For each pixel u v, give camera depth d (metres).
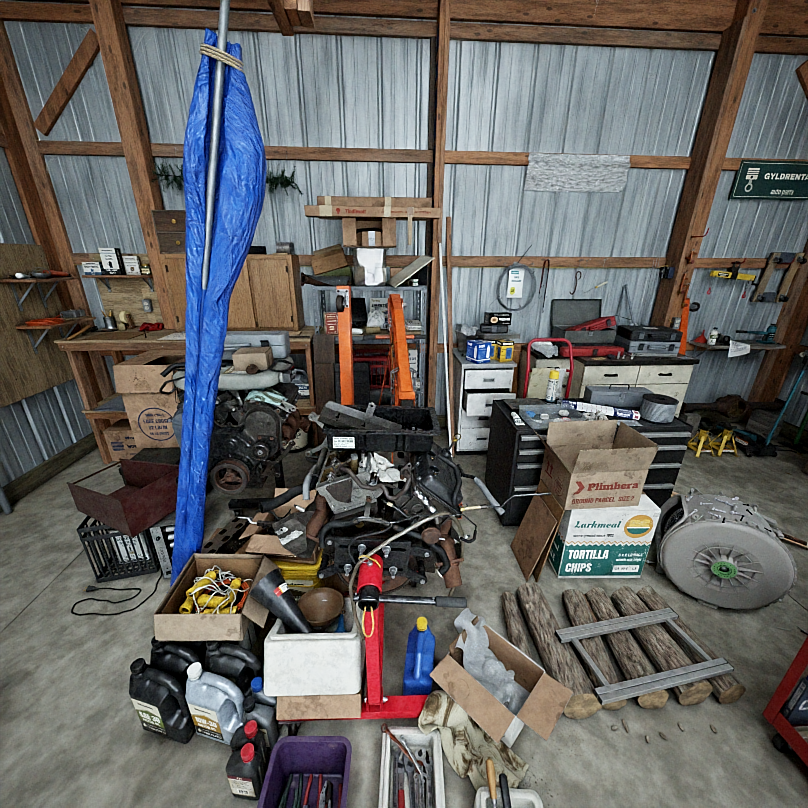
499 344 3.095
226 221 1.128
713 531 1.836
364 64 2.831
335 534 1.332
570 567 2.101
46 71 2.731
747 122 3.135
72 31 2.658
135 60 2.739
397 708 1.386
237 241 1.165
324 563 1.319
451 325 3.315
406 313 3.542
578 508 1.958
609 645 1.713
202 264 1.187
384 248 2.829
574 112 3.031
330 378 3.065
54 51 2.692
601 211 3.319
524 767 1.337
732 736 1.433
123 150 2.792
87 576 2.123
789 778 1.318
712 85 2.960
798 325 3.698
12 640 1.769
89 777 1.308
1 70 2.682
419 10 2.707
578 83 2.961
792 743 1.302
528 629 1.795
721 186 3.323
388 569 1.276
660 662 1.606
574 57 2.912
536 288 3.533
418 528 1.328
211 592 1.617
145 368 2.379
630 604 1.846
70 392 3.289
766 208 3.398
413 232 3.285
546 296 3.505
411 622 1.870
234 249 1.174
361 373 3.047
